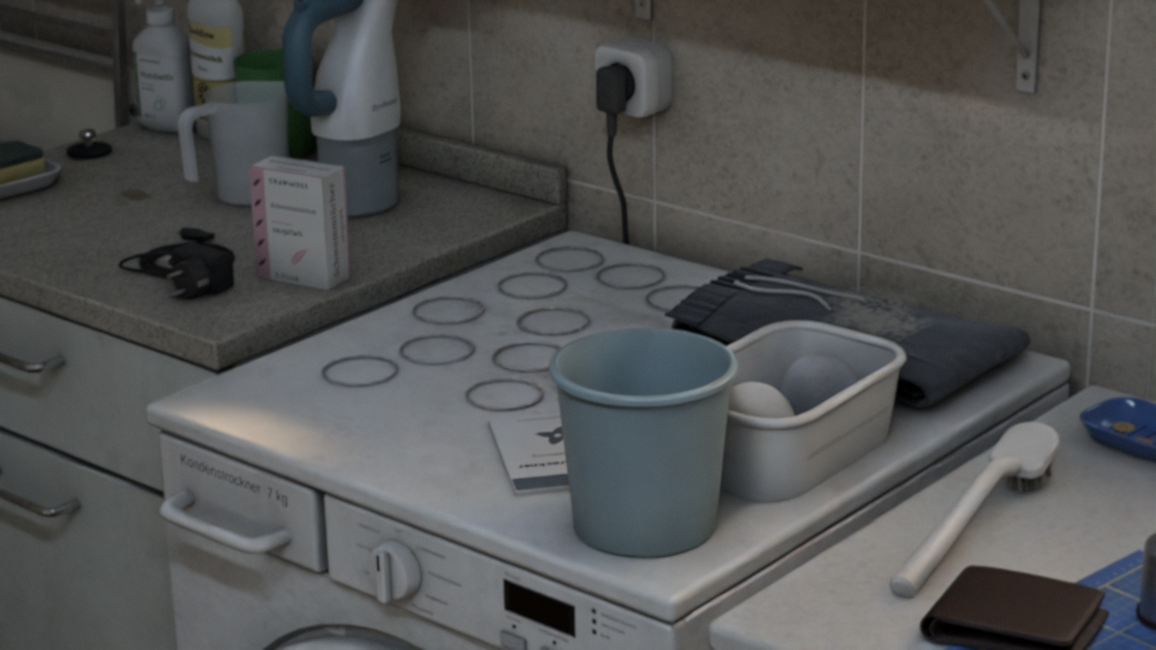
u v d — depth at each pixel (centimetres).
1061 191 219.8
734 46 239.3
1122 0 210.1
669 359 192.2
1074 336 223.5
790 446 192.4
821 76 233.5
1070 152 218.0
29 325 244.4
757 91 239.1
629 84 243.5
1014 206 223.6
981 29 220.3
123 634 249.8
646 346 192.3
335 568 205.1
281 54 278.5
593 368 191.5
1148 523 188.7
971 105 223.4
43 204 262.8
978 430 209.9
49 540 253.7
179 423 212.8
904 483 202.6
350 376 220.4
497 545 190.2
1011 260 225.5
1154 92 210.7
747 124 241.2
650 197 252.4
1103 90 214.0
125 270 243.1
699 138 245.8
